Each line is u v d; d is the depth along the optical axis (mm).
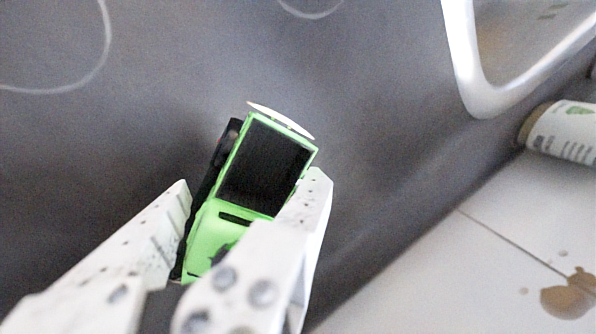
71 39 98
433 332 271
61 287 58
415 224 309
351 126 181
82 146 120
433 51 174
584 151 234
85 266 64
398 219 285
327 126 172
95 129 118
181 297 52
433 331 271
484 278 269
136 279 53
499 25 298
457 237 310
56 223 134
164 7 104
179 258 121
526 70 239
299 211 80
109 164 129
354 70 157
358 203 236
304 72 144
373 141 199
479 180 315
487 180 327
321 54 143
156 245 77
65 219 135
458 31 172
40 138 111
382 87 173
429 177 263
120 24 102
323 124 170
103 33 101
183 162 144
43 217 130
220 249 89
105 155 126
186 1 106
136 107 120
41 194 124
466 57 188
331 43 142
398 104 188
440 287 291
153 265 74
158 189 147
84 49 101
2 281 139
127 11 100
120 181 136
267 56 131
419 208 291
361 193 230
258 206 110
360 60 155
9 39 92
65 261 148
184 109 129
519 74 239
